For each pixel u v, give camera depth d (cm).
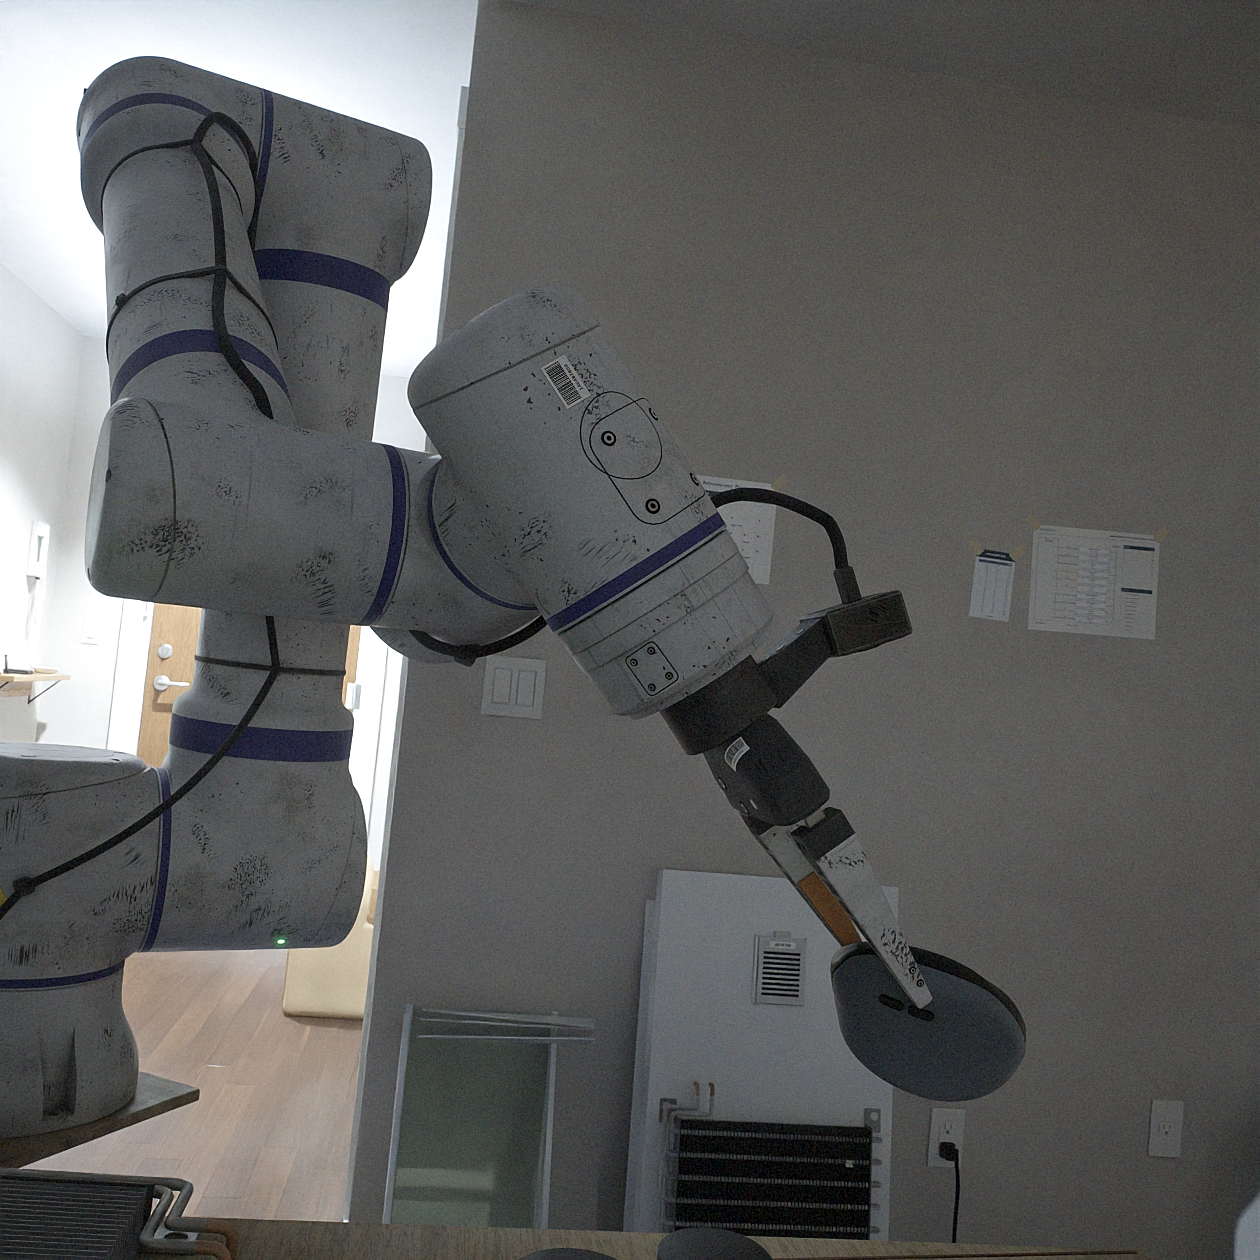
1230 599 251.9
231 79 101.4
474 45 232.9
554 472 53.8
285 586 59.9
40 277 451.6
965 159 246.5
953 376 244.7
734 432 237.9
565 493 53.9
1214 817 249.9
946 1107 239.9
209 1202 258.5
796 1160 216.9
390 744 547.0
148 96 91.7
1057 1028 243.7
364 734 543.7
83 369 533.0
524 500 54.5
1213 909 249.3
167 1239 72.6
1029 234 248.0
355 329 105.1
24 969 92.8
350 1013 397.9
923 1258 84.8
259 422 60.7
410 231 107.5
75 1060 94.5
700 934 225.9
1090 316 249.4
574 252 234.4
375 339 107.5
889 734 240.5
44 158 336.3
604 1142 230.1
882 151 244.0
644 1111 220.7
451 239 246.1
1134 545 249.1
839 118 242.9
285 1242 81.2
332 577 60.4
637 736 233.3
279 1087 330.3
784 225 240.6
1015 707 244.5
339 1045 370.9
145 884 97.1
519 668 229.9
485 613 63.8
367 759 543.6
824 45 239.3
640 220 236.5
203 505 56.5
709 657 54.7
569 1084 229.5
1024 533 245.9
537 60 234.5
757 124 240.5
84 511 531.3
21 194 366.3
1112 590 248.1
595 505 53.9
